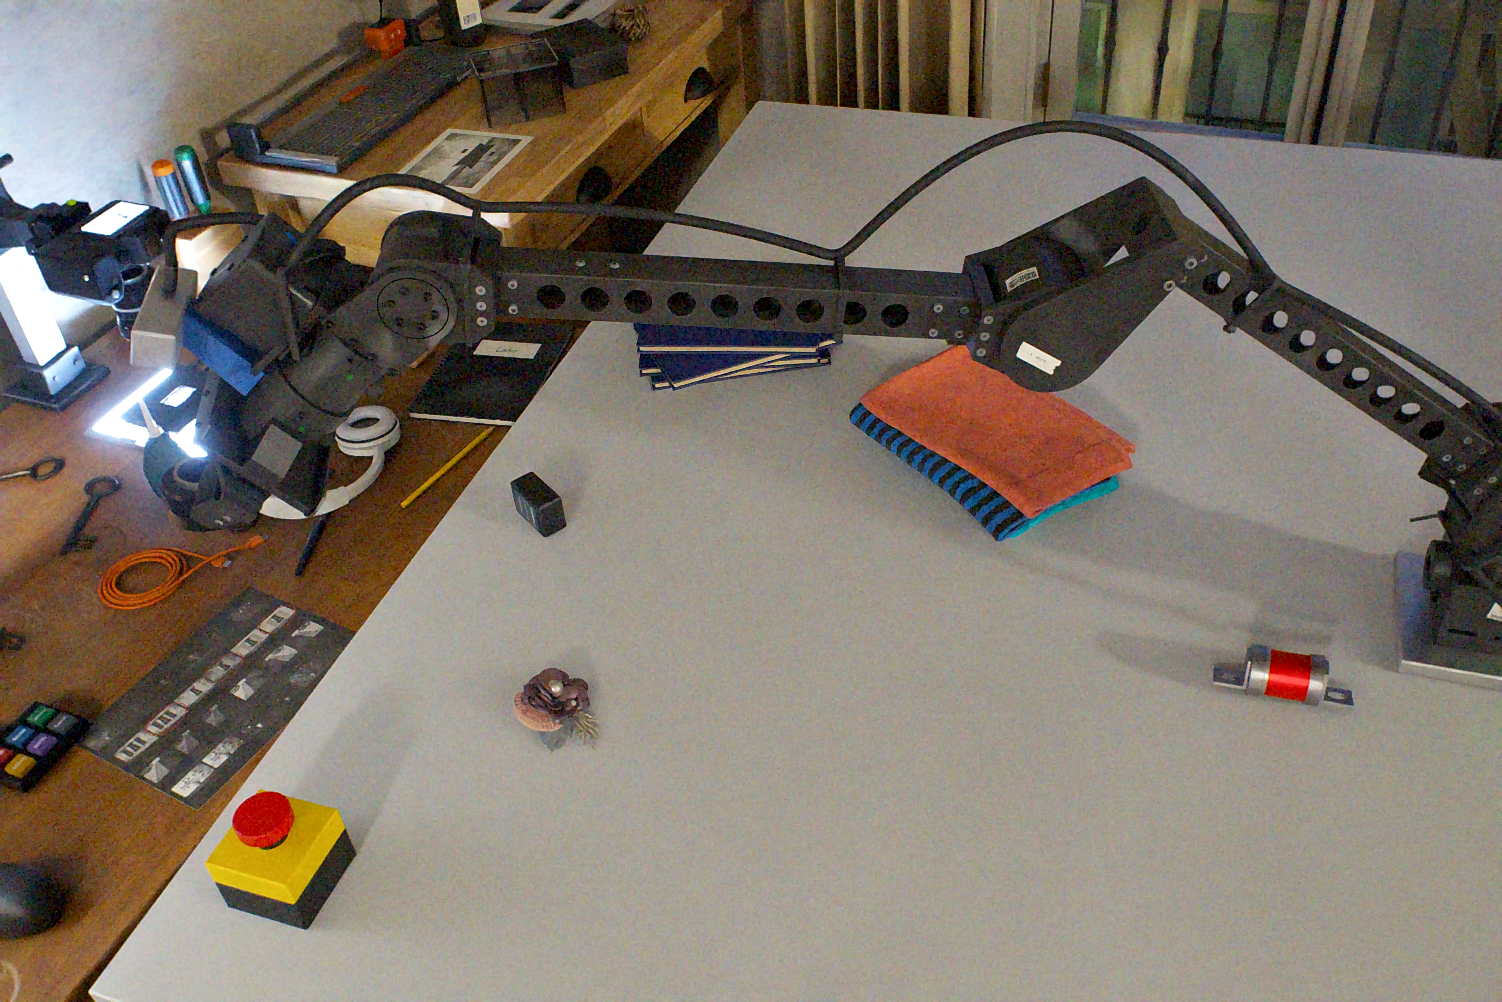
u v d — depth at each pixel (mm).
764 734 1059
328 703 1114
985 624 1133
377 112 2060
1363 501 1217
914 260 1590
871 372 1422
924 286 859
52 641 1412
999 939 909
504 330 1795
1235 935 899
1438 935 888
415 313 820
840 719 1065
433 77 2149
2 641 1417
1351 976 870
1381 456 1263
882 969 898
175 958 939
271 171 1973
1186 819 972
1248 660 1036
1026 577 1172
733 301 883
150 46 1895
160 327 810
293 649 1379
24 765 1255
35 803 1247
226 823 1027
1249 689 1037
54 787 1260
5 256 1647
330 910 961
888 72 2256
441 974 917
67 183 1815
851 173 1768
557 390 1436
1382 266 1513
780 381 1421
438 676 1129
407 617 1186
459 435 1641
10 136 1720
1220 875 934
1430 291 1469
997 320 843
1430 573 1053
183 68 1958
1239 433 1303
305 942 943
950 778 1014
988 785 1007
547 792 1029
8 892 1127
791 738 1054
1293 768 999
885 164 1781
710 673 1112
